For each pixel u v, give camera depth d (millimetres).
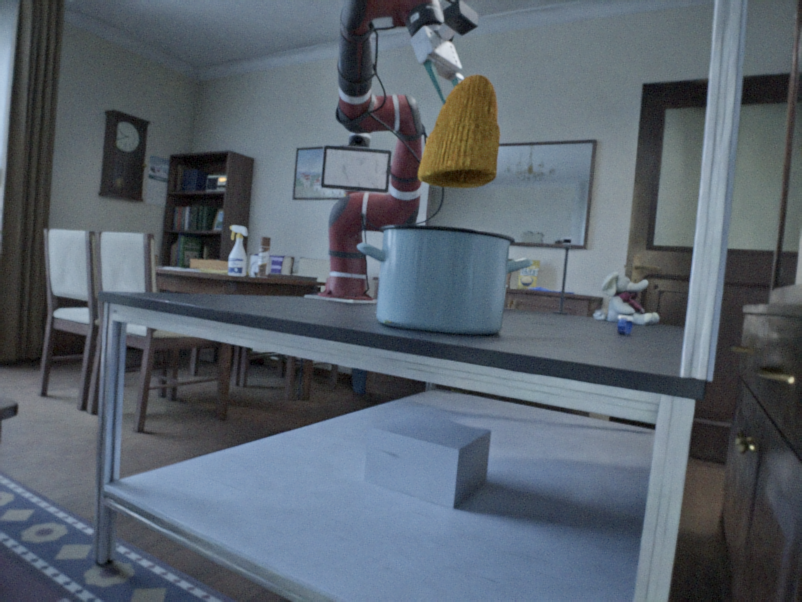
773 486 869
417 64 3770
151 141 4537
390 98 1533
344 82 1383
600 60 3159
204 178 4651
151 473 1384
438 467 1364
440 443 1376
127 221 4418
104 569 1294
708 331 637
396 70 3854
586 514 1372
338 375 4060
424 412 2343
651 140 2874
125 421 2547
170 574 1314
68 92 3884
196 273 2729
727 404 2685
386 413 2266
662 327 2059
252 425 2696
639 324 2056
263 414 2922
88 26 3940
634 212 2915
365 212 1824
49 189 3613
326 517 1232
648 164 2881
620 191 3101
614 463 1827
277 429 2668
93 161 4111
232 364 4339
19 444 2090
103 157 4163
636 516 1380
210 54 4460
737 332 2668
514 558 1112
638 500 1496
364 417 2168
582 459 1846
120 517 1590
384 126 1522
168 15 3789
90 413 2591
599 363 724
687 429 656
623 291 2153
